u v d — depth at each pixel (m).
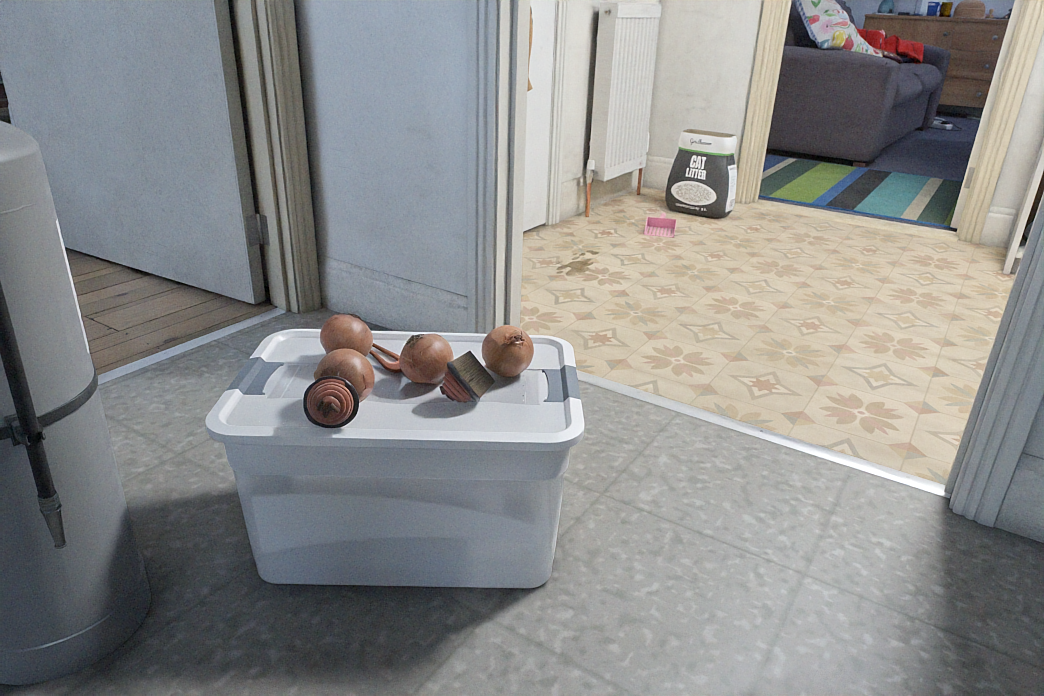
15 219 0.700
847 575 1.079
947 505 1.240
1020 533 1.174
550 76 2.437
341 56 1.606
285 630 0.951
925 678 0.918
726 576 1.068
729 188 2.764
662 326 1.878
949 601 1.039
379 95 1.586
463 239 1.598
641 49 2.721
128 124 1.873
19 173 0.698
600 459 1.328
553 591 1.029
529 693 0.878
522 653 0.931
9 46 2.005
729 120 2.975
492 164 1.480
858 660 0.939
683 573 1.071
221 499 1.187
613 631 0.968
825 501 1.238
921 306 2.067
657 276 2.215
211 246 1.883
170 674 0.884
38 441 0.740
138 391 1.489
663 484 1.266
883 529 1.177
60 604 0.845
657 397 1.534
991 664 0.941
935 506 1.236
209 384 1.525
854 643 0.964
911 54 4.736
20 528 0.788
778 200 3.126
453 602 1.004
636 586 1.044
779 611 1.010
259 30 1.600
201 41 1.642
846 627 0.989
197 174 1.810
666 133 3.134
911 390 1.610
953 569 1.098
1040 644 0.974
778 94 3.915
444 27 1.440
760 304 2.038
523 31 1.418
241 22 1.622
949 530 1.181
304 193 1.769
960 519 1.207
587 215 2.779
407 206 1.653
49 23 1.884
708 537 1.145
